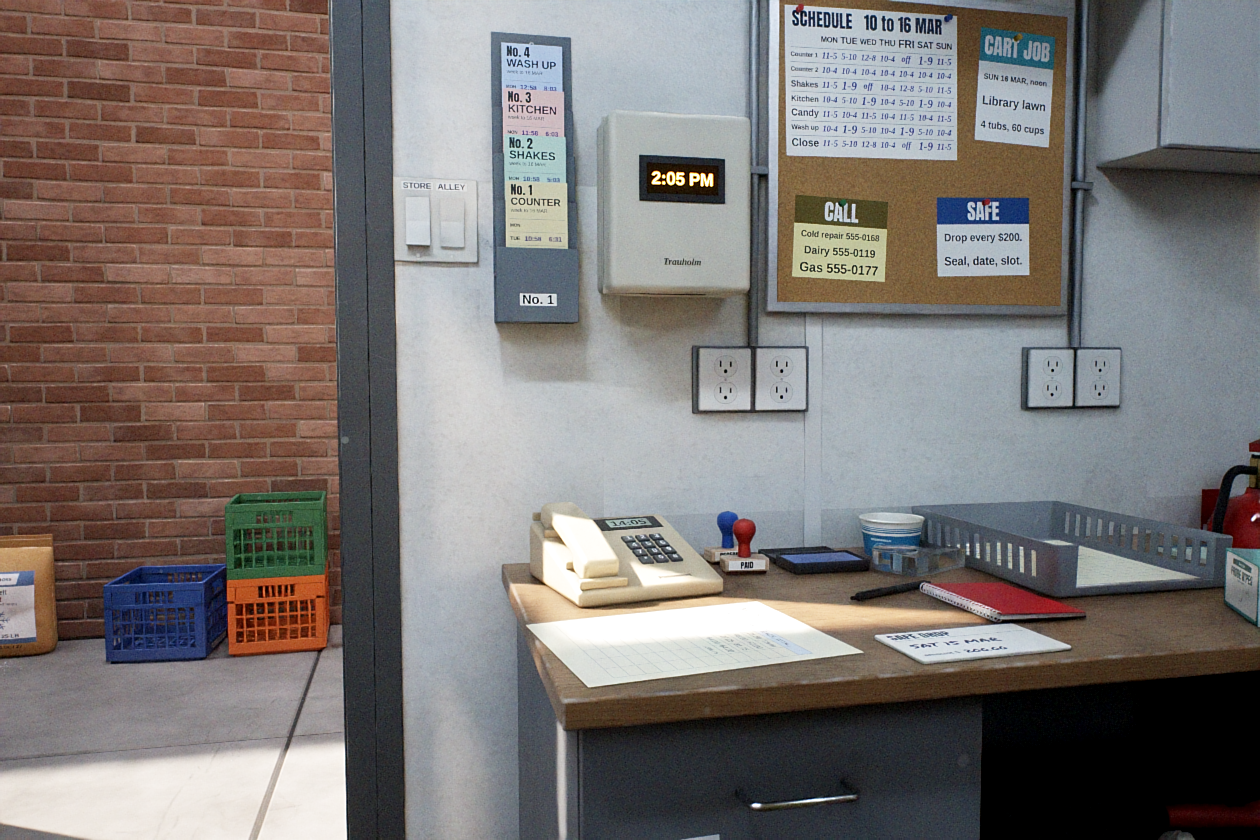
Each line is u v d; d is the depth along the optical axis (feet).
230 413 12.114
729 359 4.581
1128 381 5.141
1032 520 4.927
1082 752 4.824
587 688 2.669
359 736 4.298
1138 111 4.710
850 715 2.861
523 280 4.209
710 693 2.669
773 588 3.895
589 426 4.491
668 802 2.747
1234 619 3.390
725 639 3.141
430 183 4.244
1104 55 4.935
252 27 11.911
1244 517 4.865
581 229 4.428
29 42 11.366
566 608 3.574
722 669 2.825
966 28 4.745
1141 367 5.154
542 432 4.443
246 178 11.996
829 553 4.403
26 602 11.067
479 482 4.391
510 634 4.465
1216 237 5.213
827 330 4.733
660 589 3.691
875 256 4.706
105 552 11.884
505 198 4.233
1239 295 5.269
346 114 4.130
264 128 12.014
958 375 4.910
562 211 4.253
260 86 11.969
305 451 12.344
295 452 12.317
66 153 11.526
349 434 4.211
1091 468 5.121
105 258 11.687
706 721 2.759
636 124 4.123
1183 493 5.262
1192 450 5.259
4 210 11.414
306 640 11.282
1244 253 5.260
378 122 4.161
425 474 4.334
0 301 11.466
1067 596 3.717
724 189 4.221
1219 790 4.383
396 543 4.284
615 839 2.718
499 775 4.493
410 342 4.285
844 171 4.645
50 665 10.799
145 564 11.998
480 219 4.322
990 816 4.293
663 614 3.468
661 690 2.650
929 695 2.825
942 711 2.931
